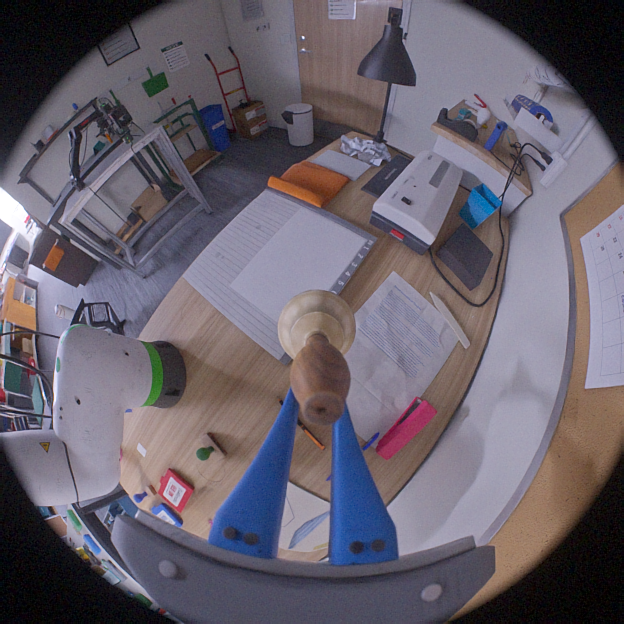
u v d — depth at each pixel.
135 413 0.340
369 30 0.478
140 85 0.629
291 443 0.073
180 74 0.823
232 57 0.997
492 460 0.167
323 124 1.575
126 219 1.523
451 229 0.448
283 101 1.488
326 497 0.289
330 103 1.300
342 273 0.407
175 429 0.333
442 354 0.360
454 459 0.241
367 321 0.387
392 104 1.028
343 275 0.401
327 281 0.403
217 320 0.400
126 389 0.213
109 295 1.308
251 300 0.398
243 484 0.050
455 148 0.443
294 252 0.425
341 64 0.864
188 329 0.397
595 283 0.097
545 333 0.197
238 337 0.388
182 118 1.271
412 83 0.199
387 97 0.390
